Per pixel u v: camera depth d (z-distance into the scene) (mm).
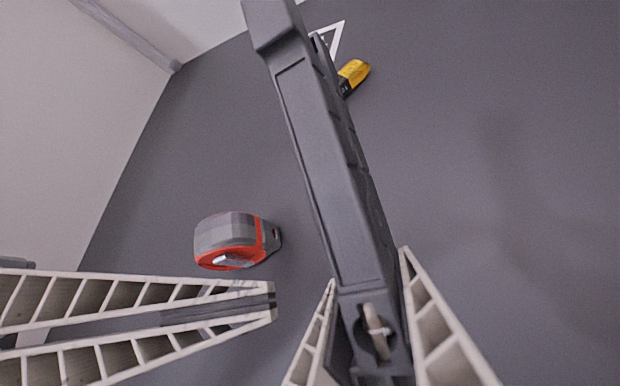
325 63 85
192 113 569
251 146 391
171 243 408
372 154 268
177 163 510
